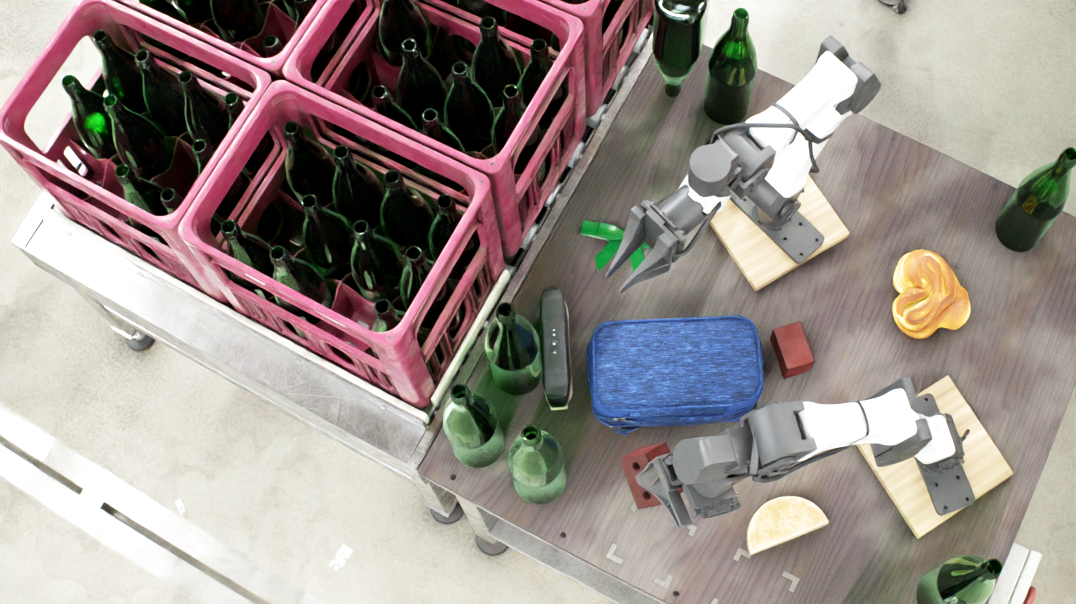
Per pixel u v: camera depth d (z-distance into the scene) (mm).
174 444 2869
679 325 2126
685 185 1847
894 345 2202
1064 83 3086
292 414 2593
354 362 2130
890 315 2222
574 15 2061
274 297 2146
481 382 2216
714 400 2079
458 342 2209
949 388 2153
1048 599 2648
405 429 2200
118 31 2201
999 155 3024
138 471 2850
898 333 2209
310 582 2745
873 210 2293
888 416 1684
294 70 2039
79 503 2829
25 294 3018
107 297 2309
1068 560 2675
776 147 1854
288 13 2412
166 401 2906
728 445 1625
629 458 1821
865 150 2336
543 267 2285
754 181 1848
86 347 2962
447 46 2356
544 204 2352
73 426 2894
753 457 1622
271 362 2254
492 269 2197
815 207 2283
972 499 2073
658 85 2403
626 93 2404
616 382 2094
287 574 2754
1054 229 2263
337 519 2792
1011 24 3152
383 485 2815
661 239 1787
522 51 2225
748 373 2089
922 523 2074
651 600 2489
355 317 2251
